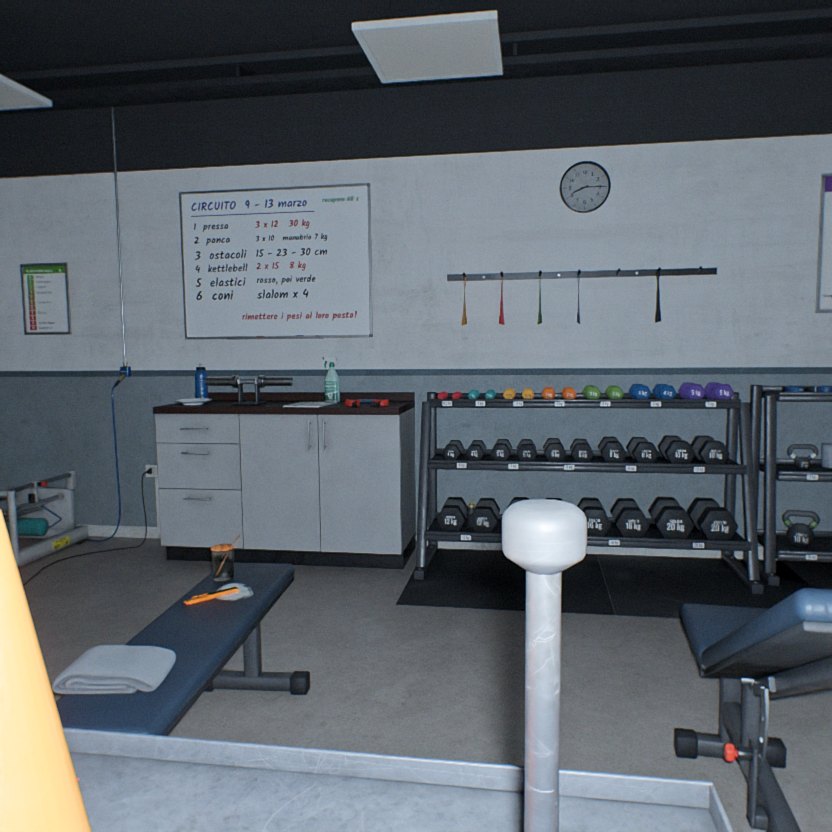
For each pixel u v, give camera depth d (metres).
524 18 3.436
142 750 0.645
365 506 3.838
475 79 3.839
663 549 4.089
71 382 4.592
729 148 3.838
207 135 4.290
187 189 4.343
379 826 0.552
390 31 2.944
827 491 3.928
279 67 3.902
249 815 0.567
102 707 1.540
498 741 2.187
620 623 3.109
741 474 3.641
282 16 3.391
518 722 2.296
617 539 3.562
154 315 4.457
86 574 3.865
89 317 4.528
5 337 4.636
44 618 3.233
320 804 0.579
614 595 3.448
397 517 3.815
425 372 4.220
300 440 3.860
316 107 4.170
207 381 4.098
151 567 3.979
